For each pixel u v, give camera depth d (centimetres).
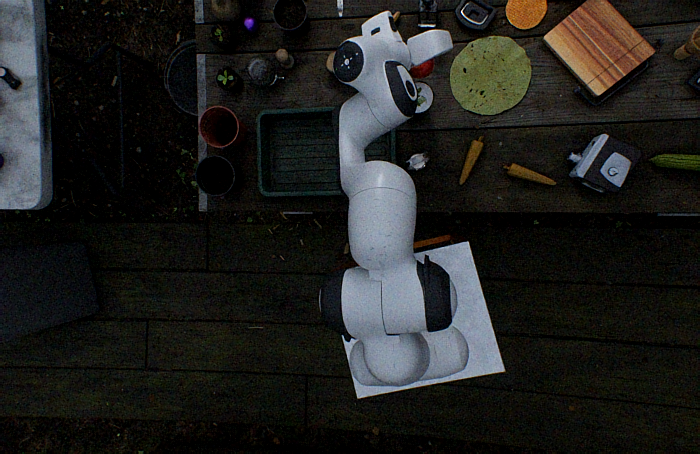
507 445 203.7
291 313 217.0
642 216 194.4
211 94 136.6
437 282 70.3
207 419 223.4
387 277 71.3
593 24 119.0
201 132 126.4
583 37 119.4
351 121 91.5
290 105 133.1
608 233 195.9
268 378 219.0
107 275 230.3
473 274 133.3
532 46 123.1
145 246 227.2
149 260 227.0
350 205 74.6
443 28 126.4
